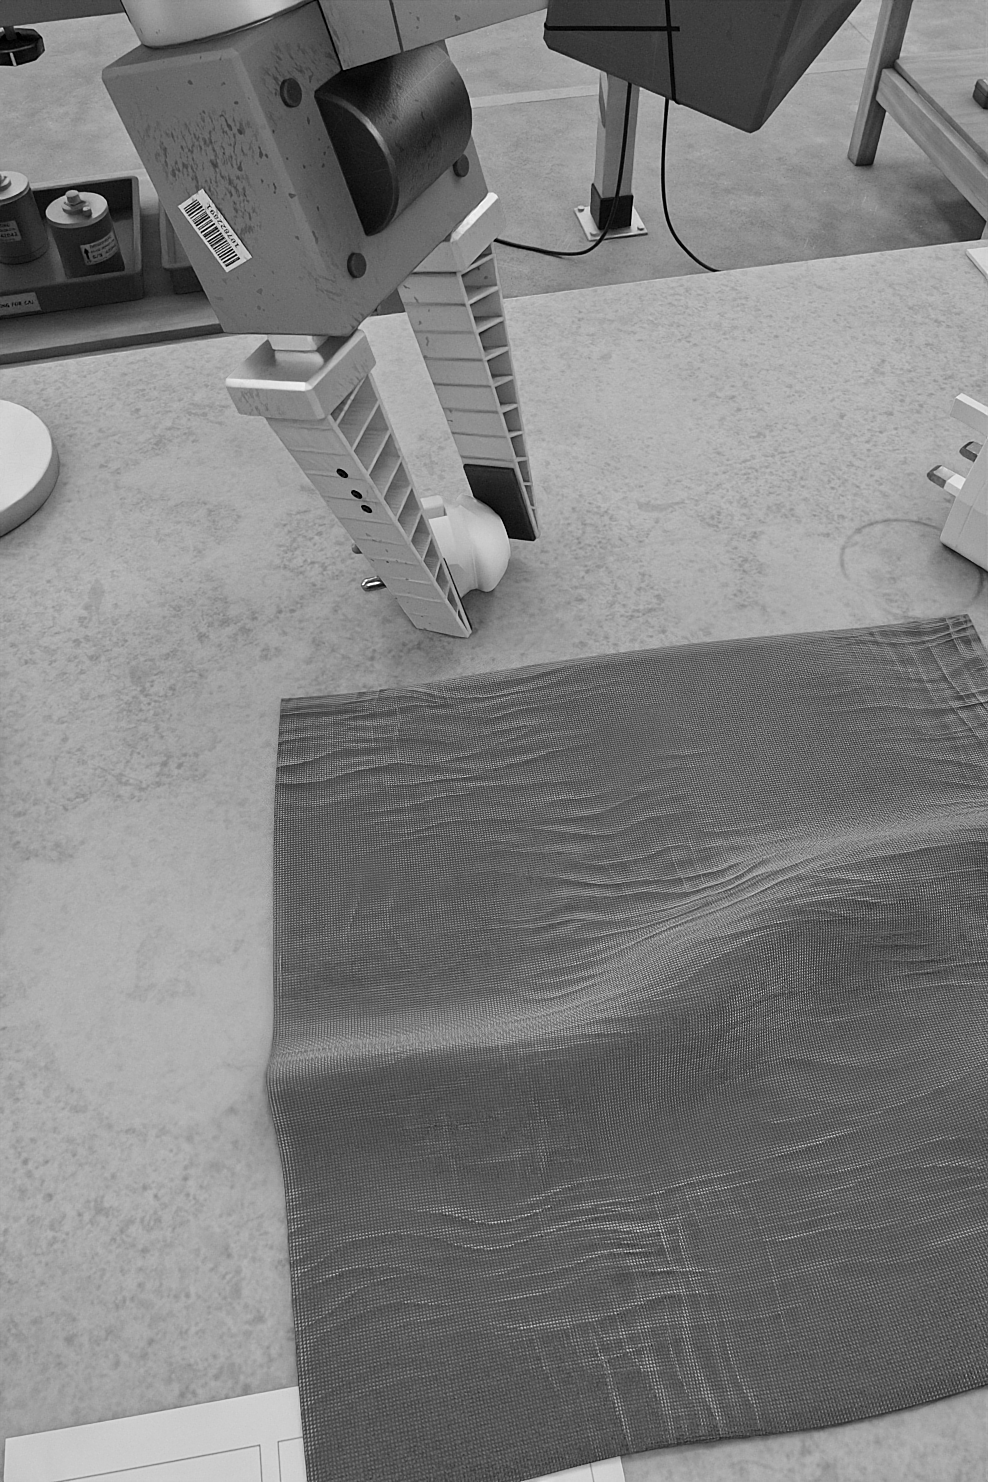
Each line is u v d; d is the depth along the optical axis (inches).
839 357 19.69
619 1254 11.00
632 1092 11.66
